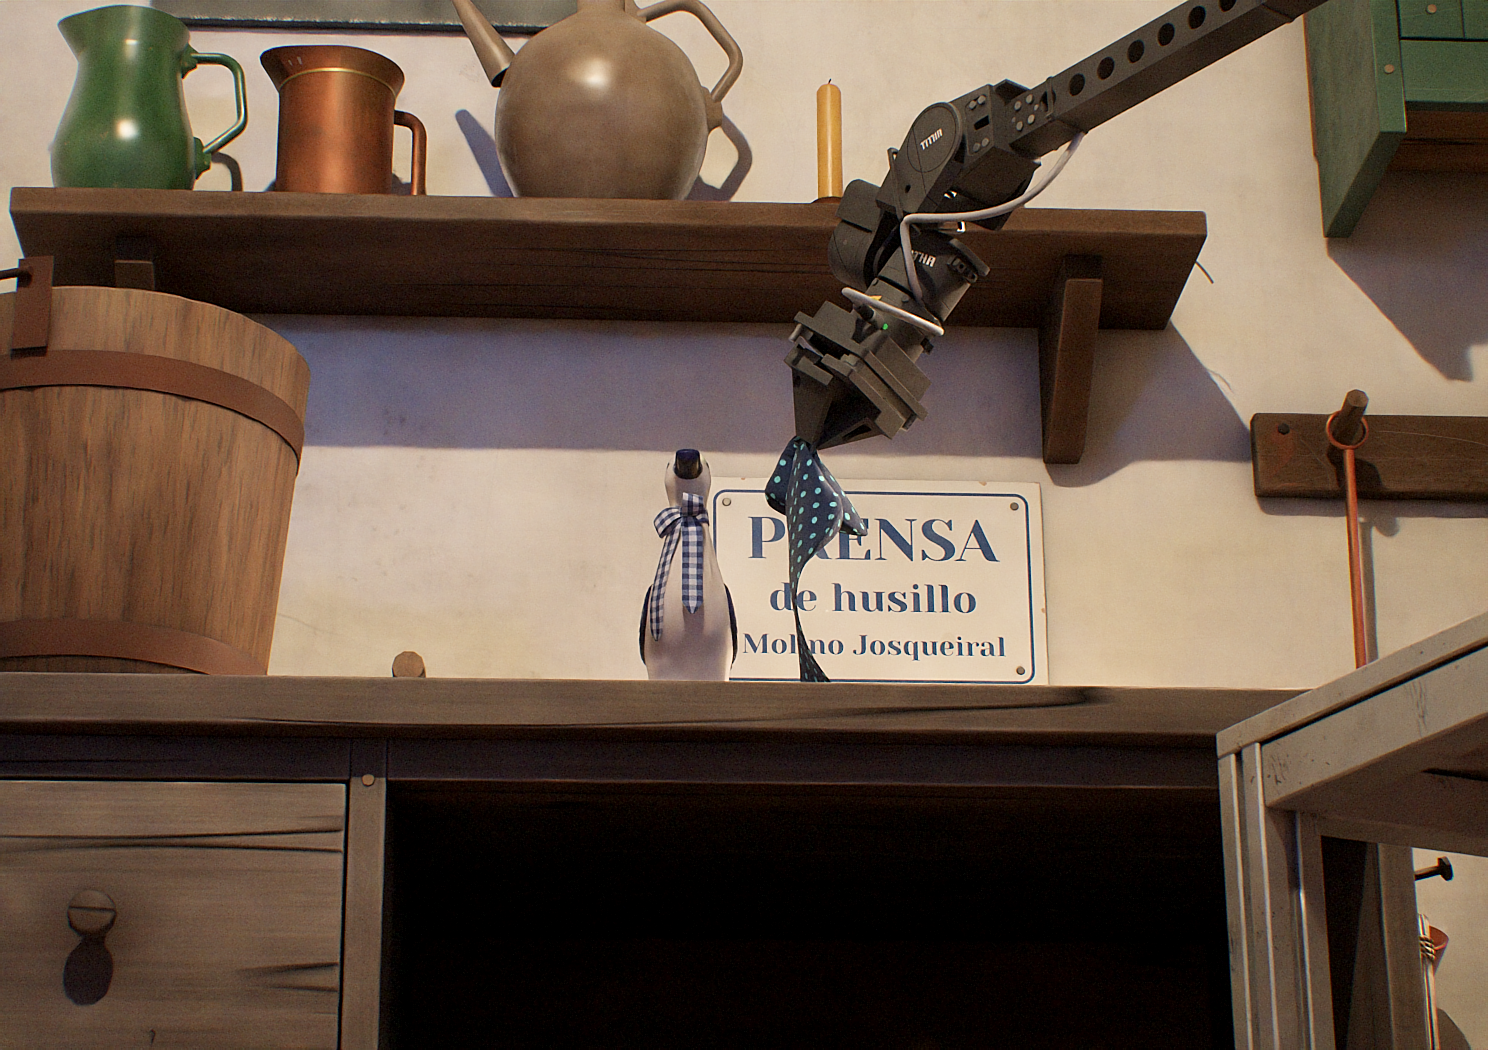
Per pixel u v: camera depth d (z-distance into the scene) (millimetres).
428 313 2959
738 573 2893
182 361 2332
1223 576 2930
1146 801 2273
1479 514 2965
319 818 2201
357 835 2198
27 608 2269
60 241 2815
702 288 2912
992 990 2771
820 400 2329
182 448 2321
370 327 2966
